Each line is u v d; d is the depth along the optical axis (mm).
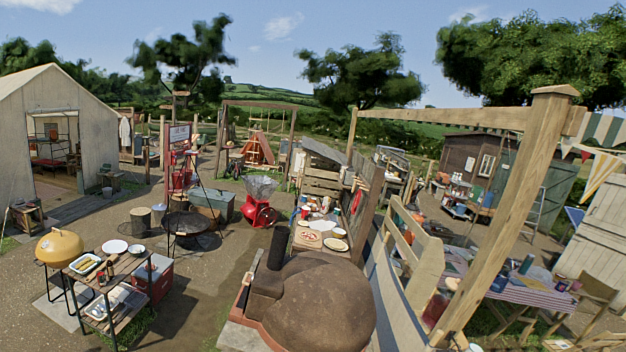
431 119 1260
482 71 8861
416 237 1264
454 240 3640
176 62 25590
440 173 6078
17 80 3948
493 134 4148
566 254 2047
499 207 585
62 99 4352
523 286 1350
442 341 748
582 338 1145
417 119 1472
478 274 633
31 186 4142
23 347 1834
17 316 2154
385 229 1775
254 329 1301
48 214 4425
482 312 1911
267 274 1284
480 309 1993
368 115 2939
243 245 3689
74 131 6724
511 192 536
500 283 1453
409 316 962
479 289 636
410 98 13012
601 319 1380
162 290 2586
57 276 2339
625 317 1288
